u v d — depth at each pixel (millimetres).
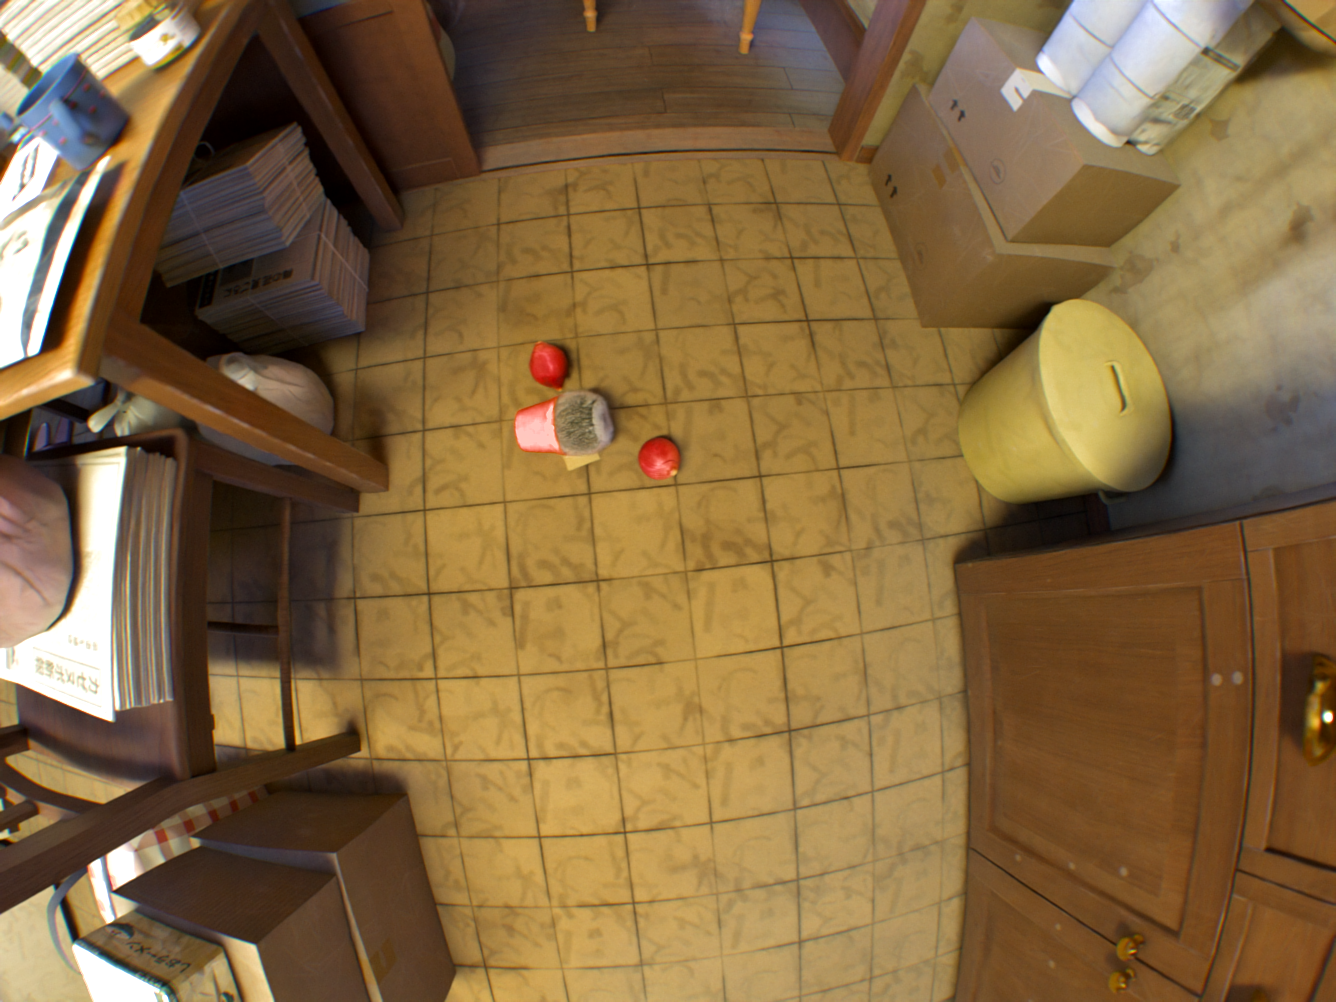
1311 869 144
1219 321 533
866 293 1019
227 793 486
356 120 848
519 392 977
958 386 979
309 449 674
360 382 986
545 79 1153
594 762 849
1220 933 216
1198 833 294
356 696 868
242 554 919
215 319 823
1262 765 238
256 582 908
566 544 923
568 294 1017
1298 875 155
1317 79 199
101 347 275
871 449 953
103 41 285
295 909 446
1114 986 305
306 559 917
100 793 797
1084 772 497
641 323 1003
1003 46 552
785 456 951
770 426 962
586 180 1076
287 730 660
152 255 371
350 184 1012
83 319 256
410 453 956
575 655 886
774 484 941
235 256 702
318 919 477
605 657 885
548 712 867
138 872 454
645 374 983
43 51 244
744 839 818
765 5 1237
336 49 672
